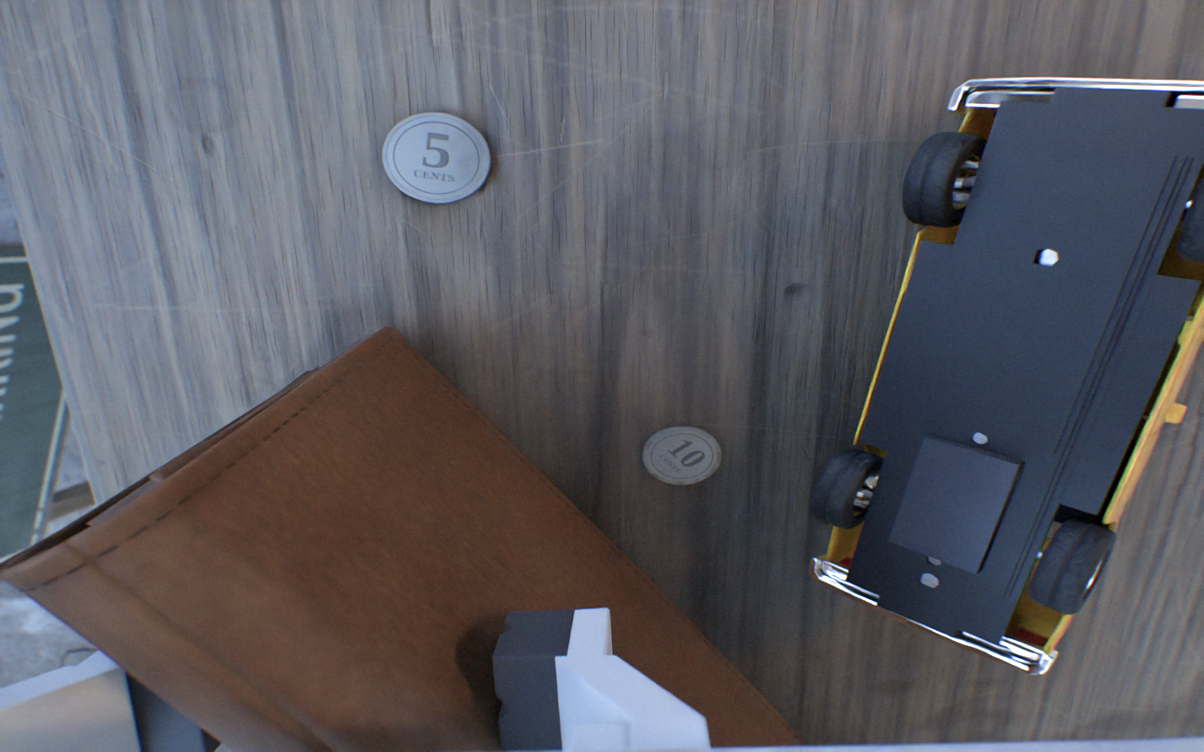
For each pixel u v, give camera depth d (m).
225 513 0.094
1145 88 0.126
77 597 0.084
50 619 1.307
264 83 0.161
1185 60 0.158
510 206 0.169
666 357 0.181
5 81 0.161
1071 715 0.218
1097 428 0.138
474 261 0.174
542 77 0.160
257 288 0.176
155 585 0.086
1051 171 0.133
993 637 0.156
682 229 0.171
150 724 0.108
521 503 0.167
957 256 0.147
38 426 0.960
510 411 0.186
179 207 0.170
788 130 0.163
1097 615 0.206
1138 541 0.198
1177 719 0.219
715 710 0.176
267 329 0.179
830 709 0.218
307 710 0.092
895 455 0.160
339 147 0.165
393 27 0.157
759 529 0.198
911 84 0.160
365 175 0.167
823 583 0.178
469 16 0.156
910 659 0.212
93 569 0.084
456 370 0.183
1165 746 0.069
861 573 0.171
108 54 0.159
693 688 0.174
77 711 0.101
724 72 0.160
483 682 0.113
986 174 0.141
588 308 0.177
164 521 0.088
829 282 0.175
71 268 0.175
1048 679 0.214
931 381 0.152
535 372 0.183
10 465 0.950
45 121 0.164
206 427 0.188
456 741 0.101
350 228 0.171
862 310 0.177
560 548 0.167
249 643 0.090
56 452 1.007
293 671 0.092
